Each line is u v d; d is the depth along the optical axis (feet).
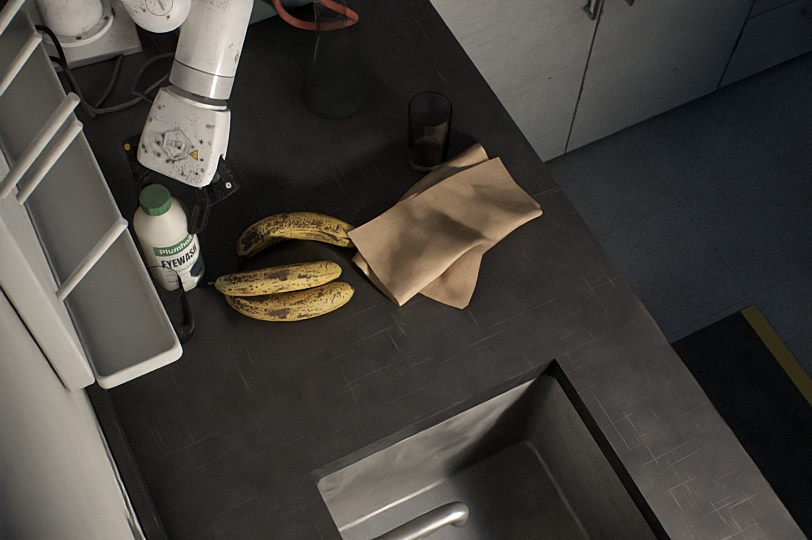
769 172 8.622
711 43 7.919
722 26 7.790
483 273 4.704
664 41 7.585
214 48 3.996
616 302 4.640
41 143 2.673
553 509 5.145
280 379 4.452
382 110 5.132
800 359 7.824
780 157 8.694
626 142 8.754
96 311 3.552
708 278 8.145
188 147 4.155
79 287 3.595
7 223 2.603
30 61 4.064
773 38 8.305
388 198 4.890
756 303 8.044
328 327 4.570
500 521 5.114
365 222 4.826
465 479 5.213
